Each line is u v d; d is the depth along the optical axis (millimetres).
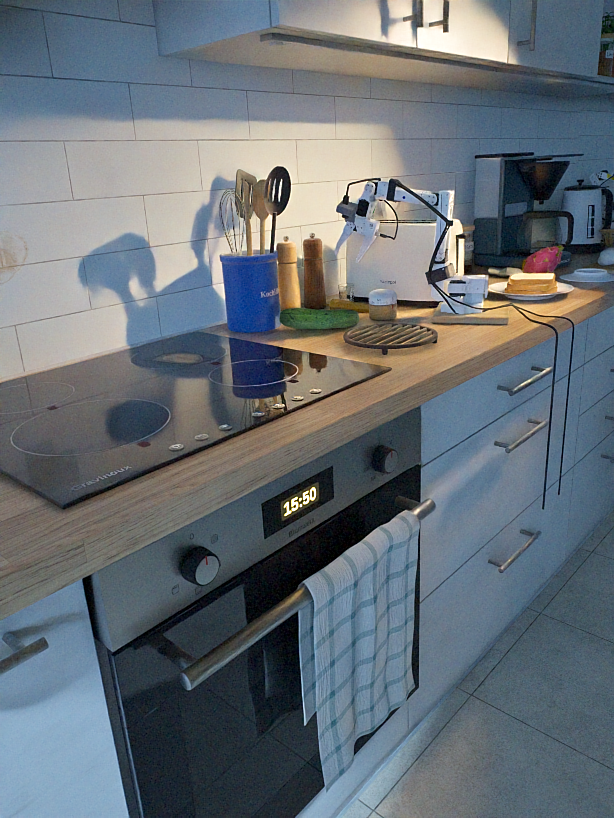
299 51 1284
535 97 2411
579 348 1631
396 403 982
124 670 708
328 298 1718
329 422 876
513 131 2337
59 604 662
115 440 838
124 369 1151
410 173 1926
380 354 1180
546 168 1889
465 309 1381
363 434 958
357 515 988
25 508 687
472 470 1312
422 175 1974
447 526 1278
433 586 1283
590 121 2843
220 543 780
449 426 1204
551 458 1635
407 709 1303
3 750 646
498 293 1663
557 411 1602
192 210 1378
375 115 1758
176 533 725
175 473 749
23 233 1127
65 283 1201
